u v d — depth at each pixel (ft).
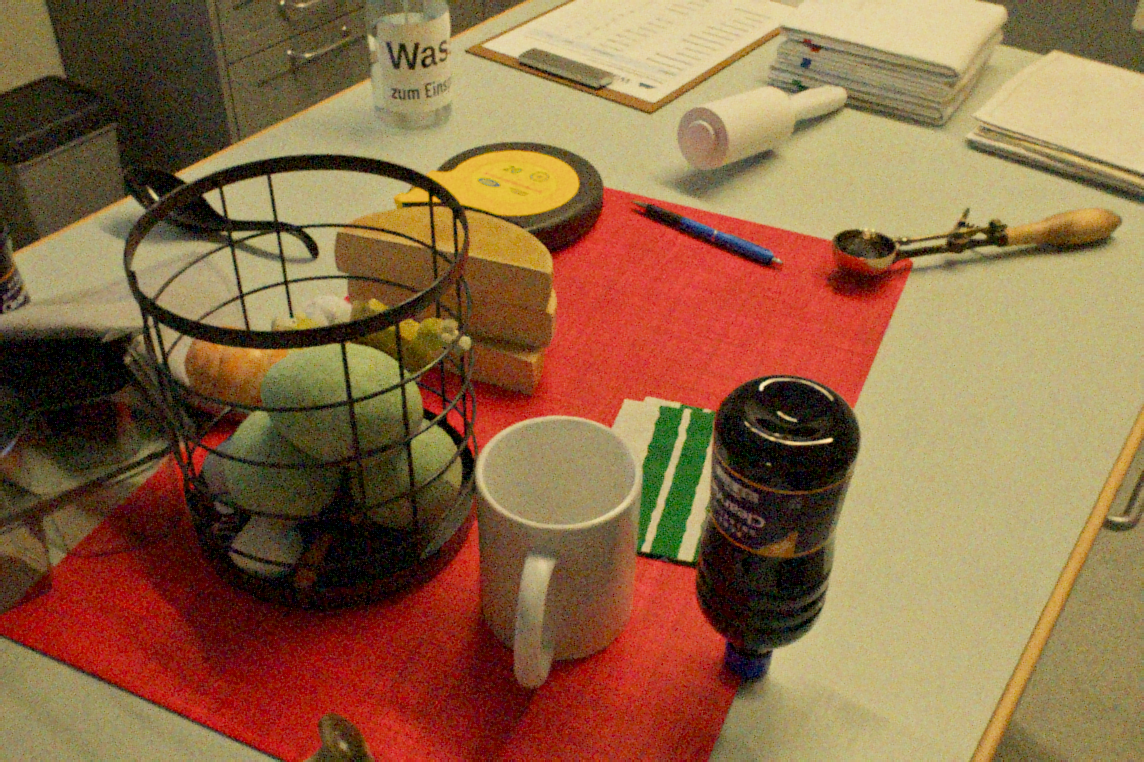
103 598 2.007
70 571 2.054
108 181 7.922
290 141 3.352
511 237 2.463
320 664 1.906
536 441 1.940
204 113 7.674
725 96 3.637
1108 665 5.600
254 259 2.863
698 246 2.932
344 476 2.227
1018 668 1.935
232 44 7.363
